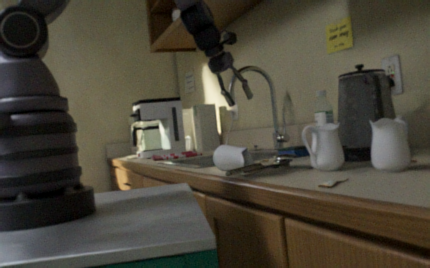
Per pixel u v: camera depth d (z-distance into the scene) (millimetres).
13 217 634
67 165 706
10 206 634
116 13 3026
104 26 2988
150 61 3113
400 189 553
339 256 580
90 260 463
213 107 2380
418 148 1117
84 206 705
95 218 681
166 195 869
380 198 510
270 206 727
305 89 1628
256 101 2023
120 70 3022
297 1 1614
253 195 786
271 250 769
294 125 1693
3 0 2727
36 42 702
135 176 2016
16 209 635
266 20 1853
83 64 2920
